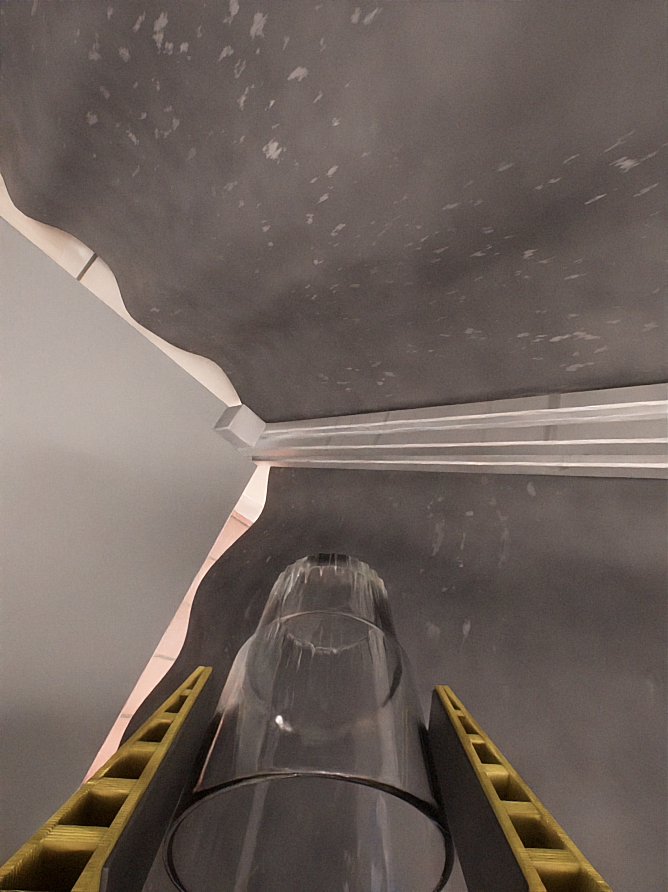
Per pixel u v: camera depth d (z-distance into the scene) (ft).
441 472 0.984
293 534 1.229
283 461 1.277
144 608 1.083
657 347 0.590
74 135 0.666
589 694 0.545
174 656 3.382
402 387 0.915
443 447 0.799
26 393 0.883
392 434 0.909
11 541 0.853
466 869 0.238
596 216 0.494
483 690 0.617
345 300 0.787
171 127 0.620
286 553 1.145
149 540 1.101
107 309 1.030
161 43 0.511
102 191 0.798
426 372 0.857
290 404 1.209
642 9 0.333
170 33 0.498
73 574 0.946
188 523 1.201
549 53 0.373
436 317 0.749
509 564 0.782
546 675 0.586
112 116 0.626
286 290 0.793
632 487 0.708
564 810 0.494
